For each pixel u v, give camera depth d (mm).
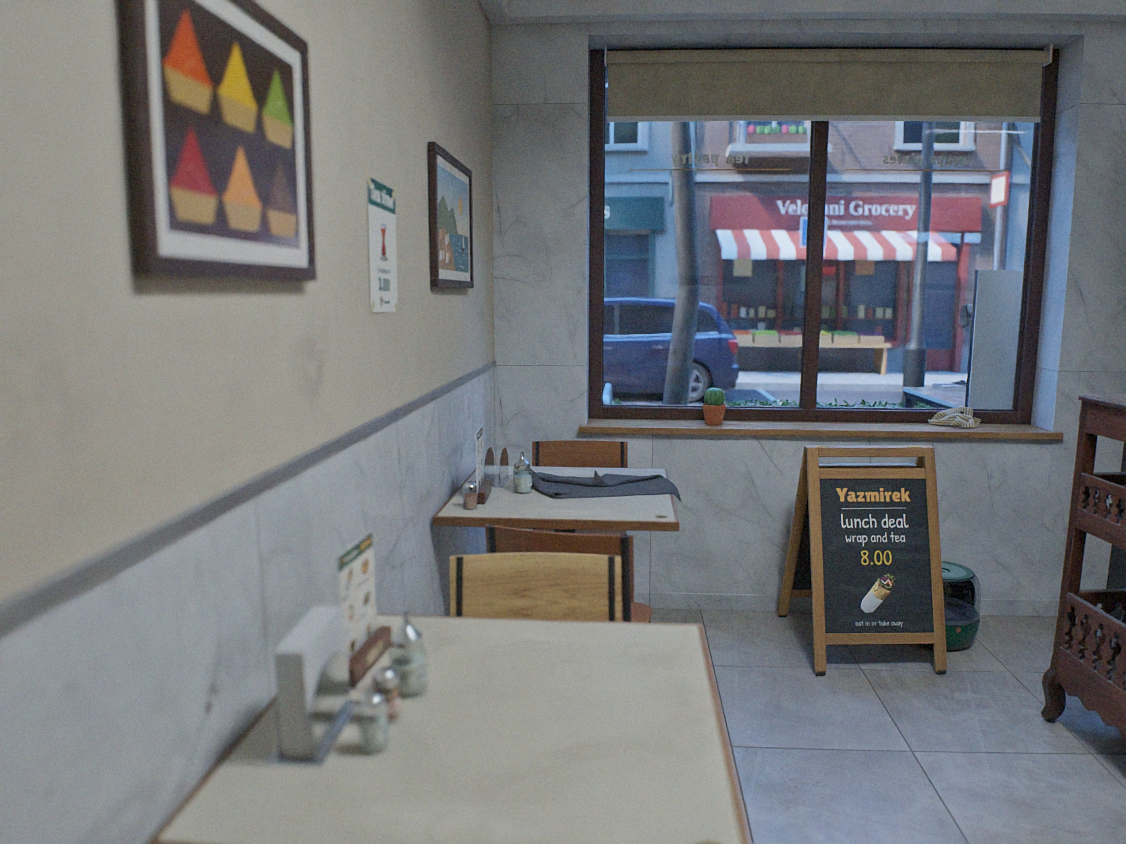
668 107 3393
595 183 3484
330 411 1544
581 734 1166
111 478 877
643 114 3405
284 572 1340
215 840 923
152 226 906
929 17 3074
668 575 3550
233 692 1162
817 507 3007
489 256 3290
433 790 1029
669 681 1329
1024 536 3403
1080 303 3230
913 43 3250
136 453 923
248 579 1210
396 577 2007
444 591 2549
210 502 1079
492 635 1510
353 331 1667
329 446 1519
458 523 2326
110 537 875
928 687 2823
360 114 1681
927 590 2964
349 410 1651
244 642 1197
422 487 2257
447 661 1401
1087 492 2420
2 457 715
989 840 2002
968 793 2202
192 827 945
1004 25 3080
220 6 1056
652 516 2332
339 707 1191
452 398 2634
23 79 727
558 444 3267
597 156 3464
